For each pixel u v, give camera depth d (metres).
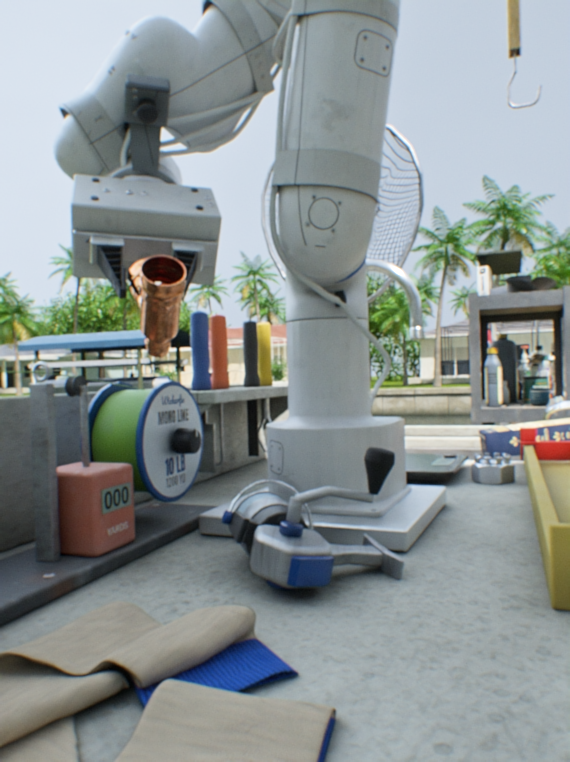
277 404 1.029
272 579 0.382
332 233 0.465
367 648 0.314
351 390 0.561
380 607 0.368
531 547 0.482
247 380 0.875
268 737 0.228
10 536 0.521
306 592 0.398
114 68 0.533
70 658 0.292
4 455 0.517
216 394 0.689
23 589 0.384
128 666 0.269
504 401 2.467
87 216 0.470
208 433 0.743
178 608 0.376
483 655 0.302
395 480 0.579
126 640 0.320
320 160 0.457
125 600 0.393
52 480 0.440
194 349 0.736
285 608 0.371
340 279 0.542
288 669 0.285
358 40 0.454
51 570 0.421
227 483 0.816
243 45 0.561
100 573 0.438
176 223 0.489
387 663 0.297
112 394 0.558
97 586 0.421
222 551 0.497
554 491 0.674
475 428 1.295
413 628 0.337
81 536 0.449
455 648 0.311
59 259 41.155
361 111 0.457
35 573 0.416
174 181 0.549
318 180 0.456
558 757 0.221
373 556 0.429
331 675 0.287
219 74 0.561
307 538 0.403
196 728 0.233
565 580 0.353
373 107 0.460
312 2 0.460
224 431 0.902
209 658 0.303
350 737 0.237
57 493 0.445
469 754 0.225
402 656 0.304
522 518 0.577
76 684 0.258
